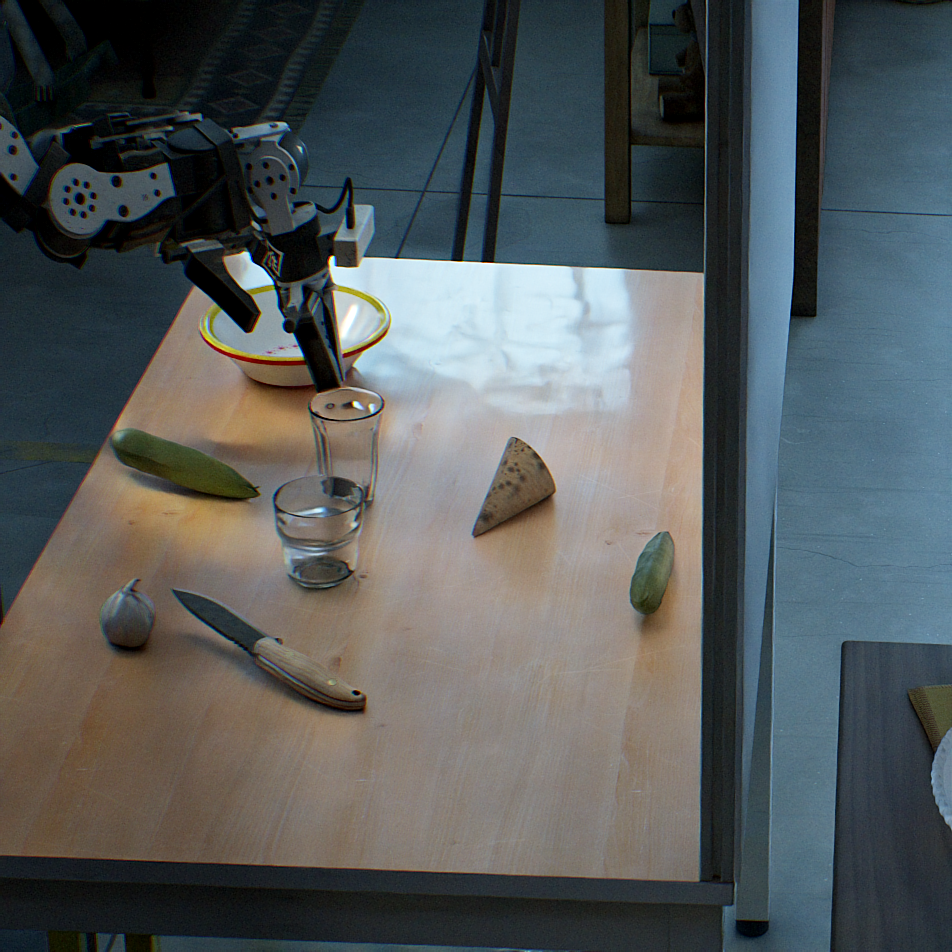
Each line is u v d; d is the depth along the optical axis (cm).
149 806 247.7
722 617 234.9
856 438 524.6
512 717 263.8
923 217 625.6
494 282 354.8
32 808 246.4
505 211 615.8
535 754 258.4
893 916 241.2
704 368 227.3
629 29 600.1
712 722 237.2
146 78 663.9
